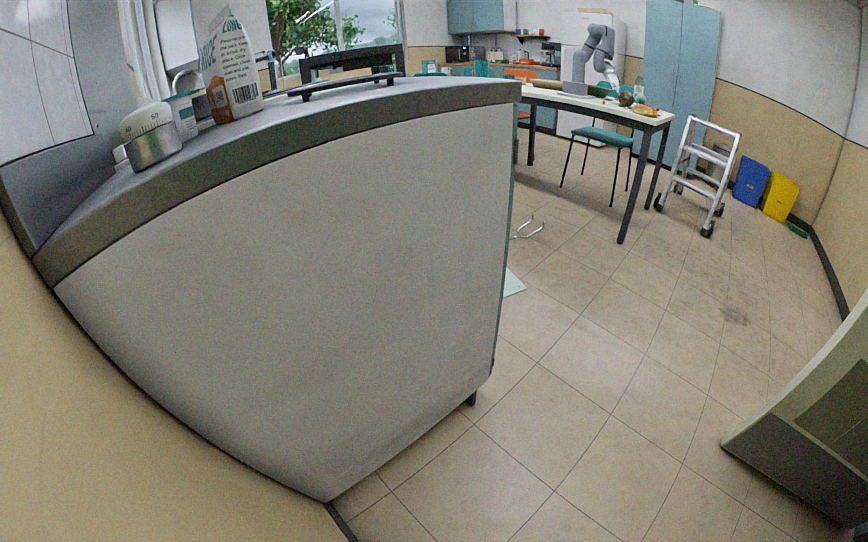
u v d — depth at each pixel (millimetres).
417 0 3260
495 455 788
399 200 354
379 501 695
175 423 255
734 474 531
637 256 1463
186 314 231
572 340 1090
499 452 794
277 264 284
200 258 223
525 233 1683
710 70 1640
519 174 2385
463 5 3379
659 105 2284
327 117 247
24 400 56
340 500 693
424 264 440
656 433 741
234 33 277
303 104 310
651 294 1232
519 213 1866
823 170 1206
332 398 439
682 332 1035
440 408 750
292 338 338
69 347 126
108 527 69
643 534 506
